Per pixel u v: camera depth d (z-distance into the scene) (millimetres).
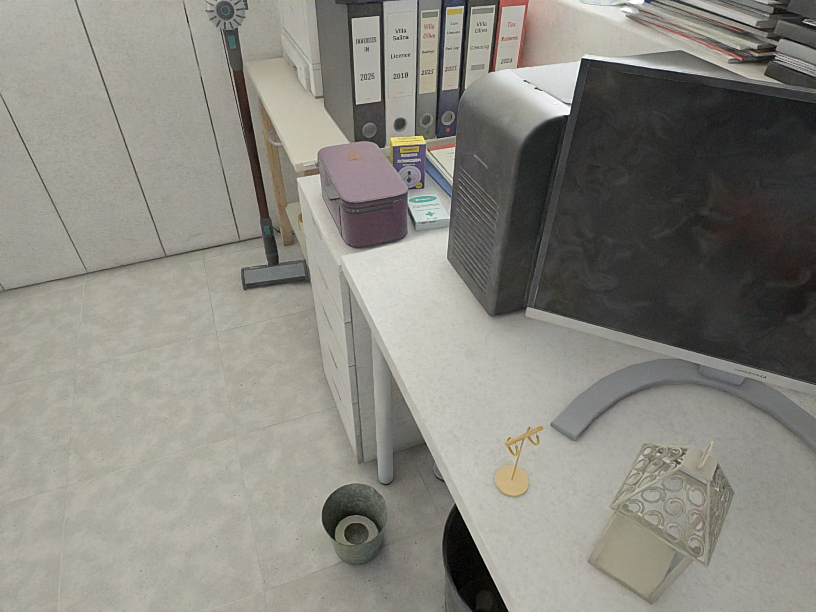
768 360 607
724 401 722
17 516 1332
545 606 528
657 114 490
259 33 1746
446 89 1244
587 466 646
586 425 677
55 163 1765
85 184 1845
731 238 536
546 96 675
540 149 649
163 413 1580
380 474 1383
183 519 1337
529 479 633
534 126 629
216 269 2095
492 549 570
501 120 672
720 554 566
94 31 1571
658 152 512
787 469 643
